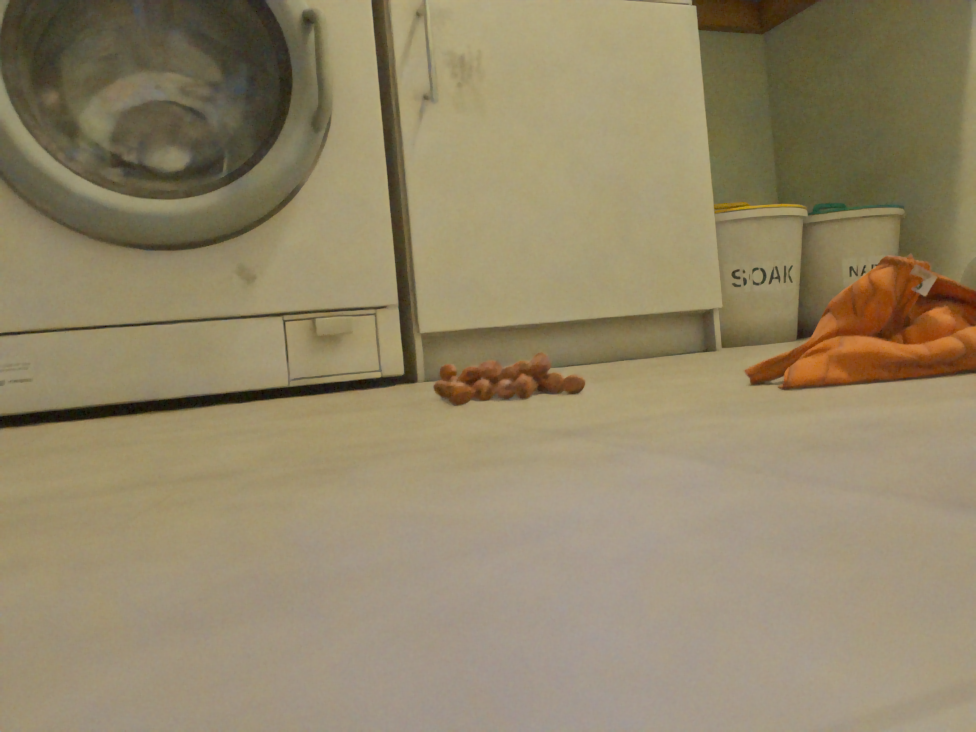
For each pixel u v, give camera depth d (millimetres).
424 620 157
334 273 1122
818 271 1666
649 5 1350
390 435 501
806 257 1677
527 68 1267
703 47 2083
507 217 1249
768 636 134
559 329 1330
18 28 970
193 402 1226
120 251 1026
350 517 261
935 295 641
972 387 477
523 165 1261
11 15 959
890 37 1774
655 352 1394
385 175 1152
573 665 129
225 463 434
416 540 222
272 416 765
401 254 1238
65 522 299
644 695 116
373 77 1148
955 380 527
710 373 819
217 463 437
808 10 1994
